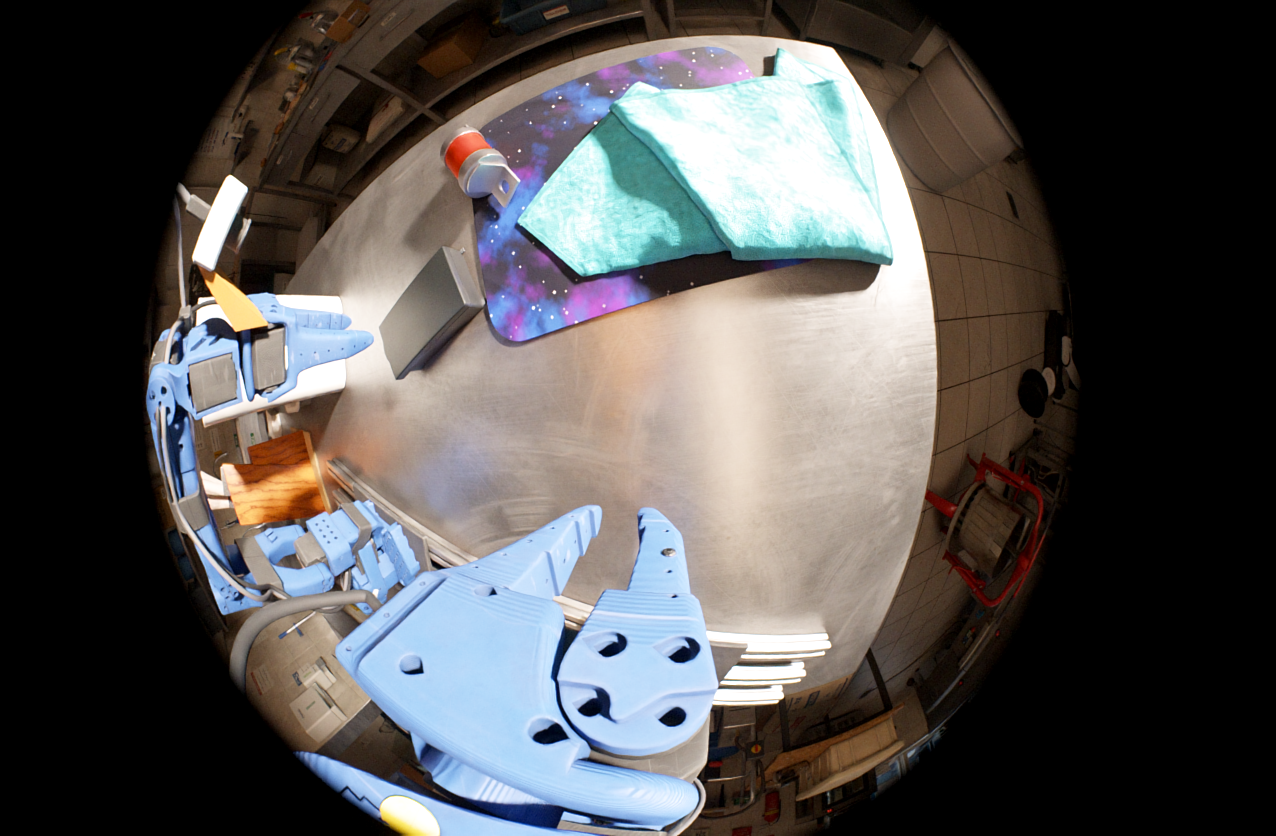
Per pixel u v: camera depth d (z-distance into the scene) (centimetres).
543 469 22.9
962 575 45.4
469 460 24.6
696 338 19.1
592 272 19.4
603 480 21.8
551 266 20.4
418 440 26.1
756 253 15.8
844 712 102.3
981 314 63.4
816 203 13.8
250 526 97.1
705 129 15.7
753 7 67.2
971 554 42.9
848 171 13.4
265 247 113.5
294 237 145.4
